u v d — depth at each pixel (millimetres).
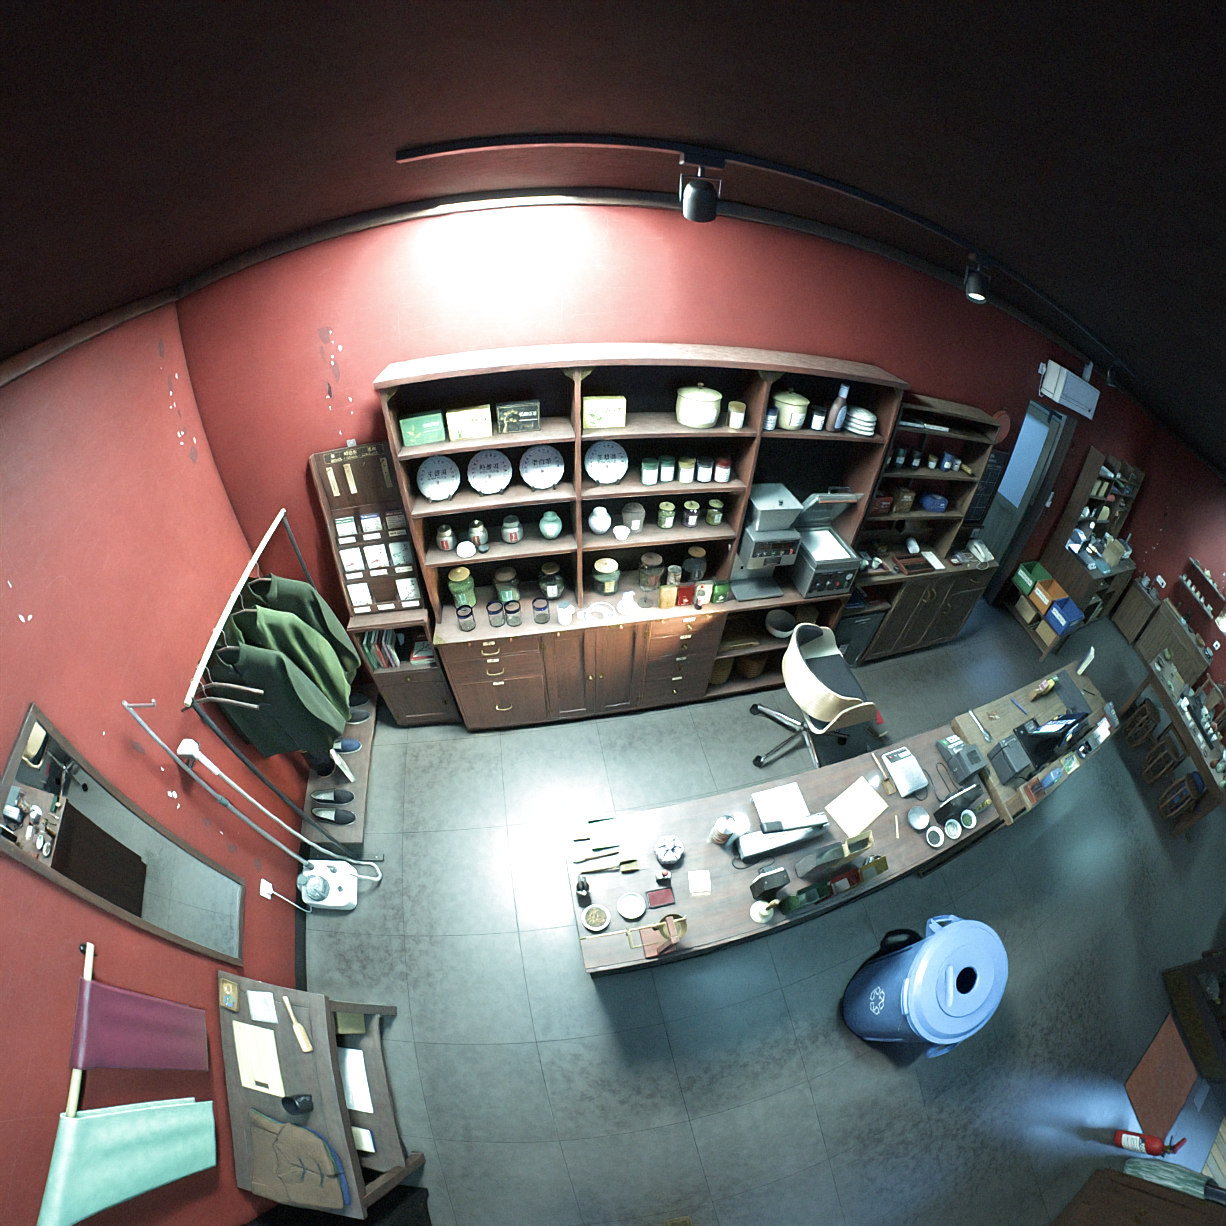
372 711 2599
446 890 2052
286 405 1596
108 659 915
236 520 1865
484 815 2389
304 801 2197
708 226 1442
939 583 2729
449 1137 1002
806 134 403
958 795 1430
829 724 2124
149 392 1069
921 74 124
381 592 2188
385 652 2387
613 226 1409
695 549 2436
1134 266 200
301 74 137
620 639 2411
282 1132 473
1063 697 1828
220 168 255
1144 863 1436
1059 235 302
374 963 1692
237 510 1841
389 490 1986
